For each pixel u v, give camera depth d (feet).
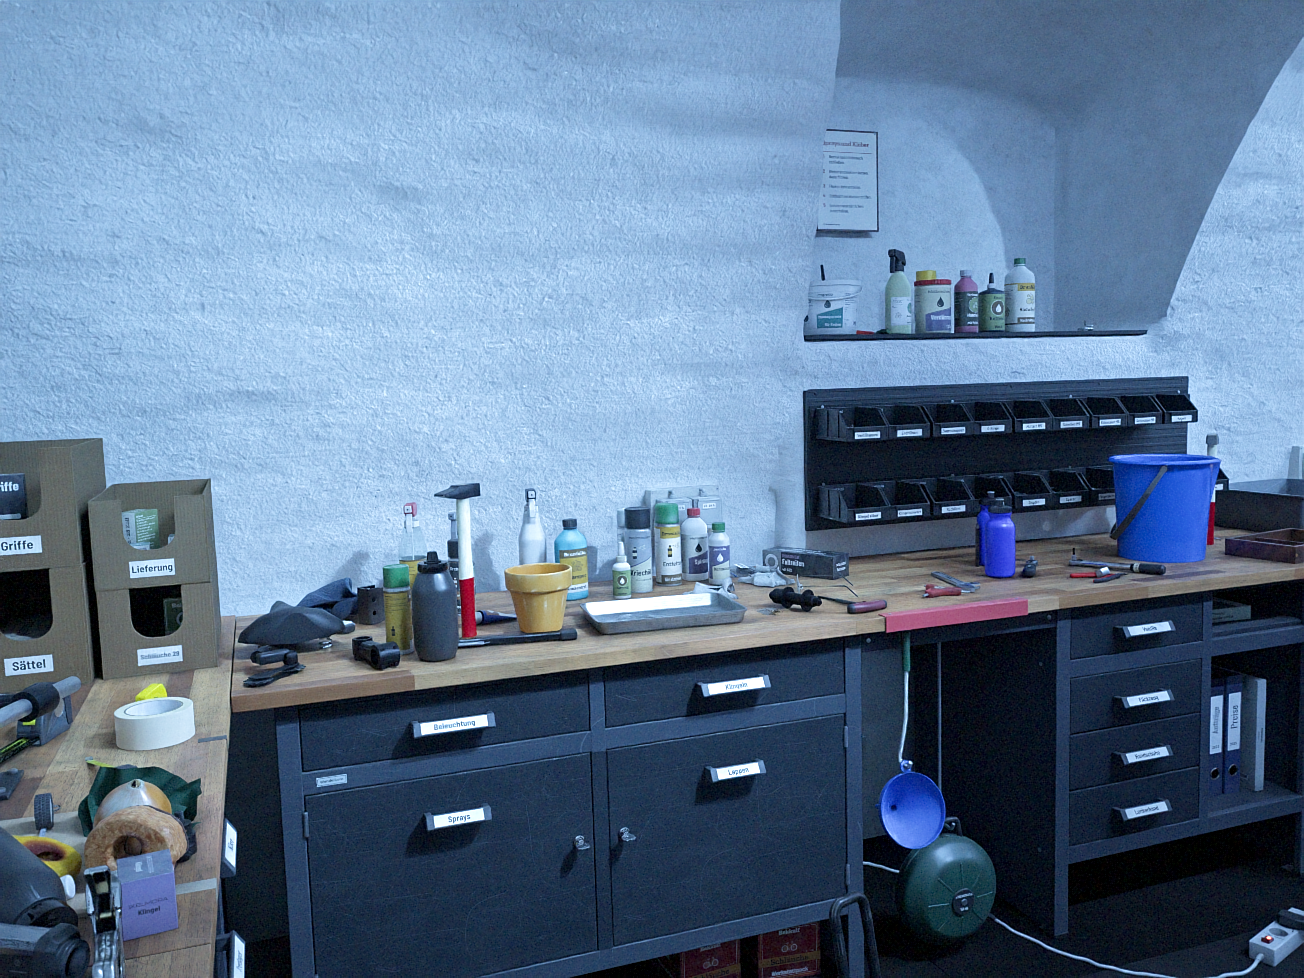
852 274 11.284
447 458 8.740
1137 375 11.041
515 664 6.620
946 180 11.588
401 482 8.697
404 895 6.606
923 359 10.083
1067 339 10.648
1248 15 9.673
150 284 7.471
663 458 9.459
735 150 8.355
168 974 3.184
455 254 8.066
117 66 6.659
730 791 7.330
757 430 9.669
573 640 7.125
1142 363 11.007
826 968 8.126
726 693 7.110
